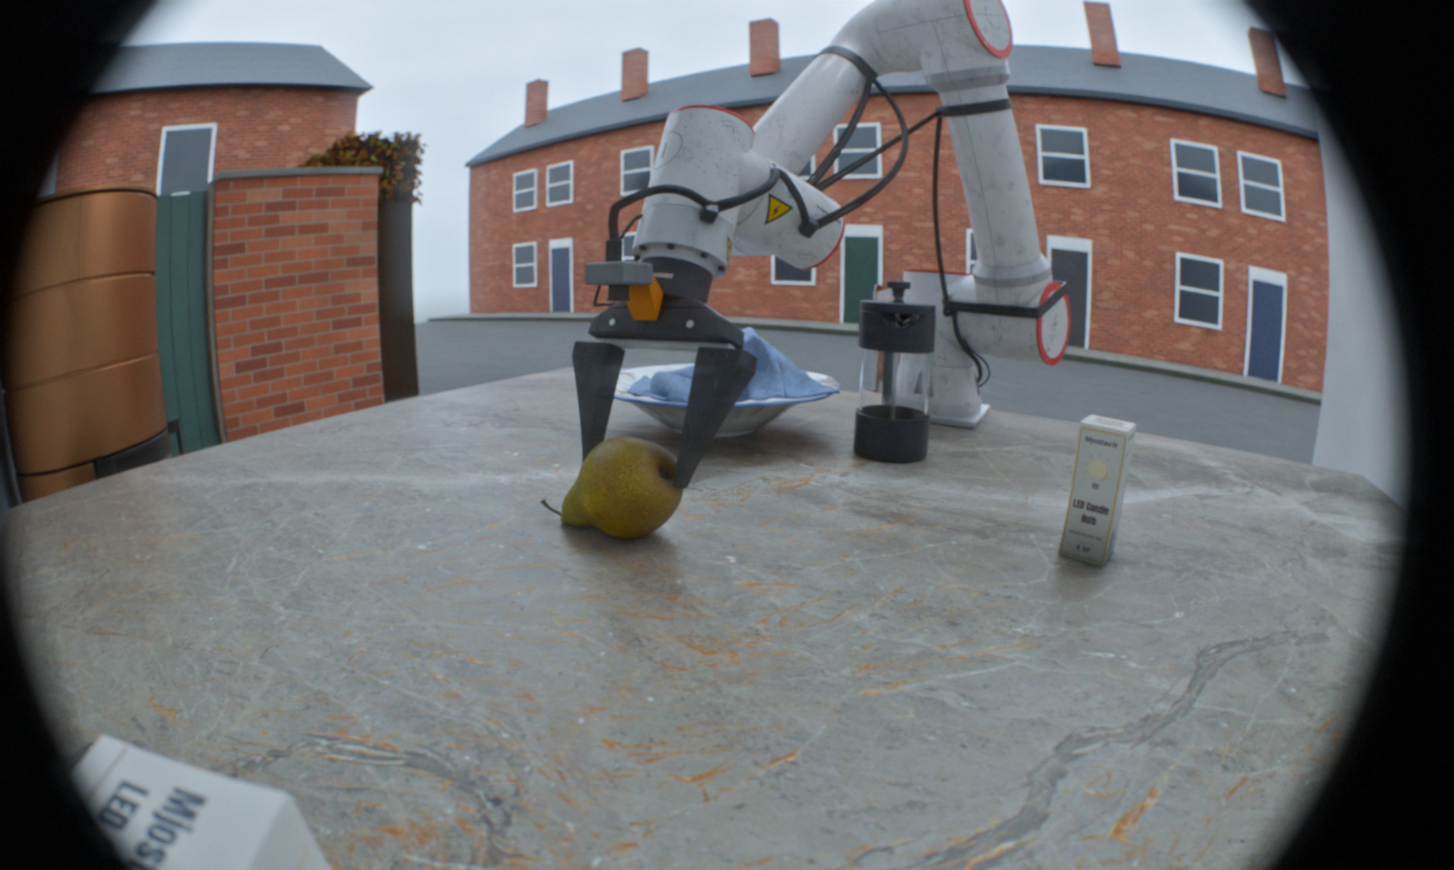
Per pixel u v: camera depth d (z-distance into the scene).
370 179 3.307
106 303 0.707
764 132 0.647
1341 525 0.431
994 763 0.238
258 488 0.594
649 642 0.353
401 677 0.303
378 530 0.499
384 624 0.354
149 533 0.448
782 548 0.480
